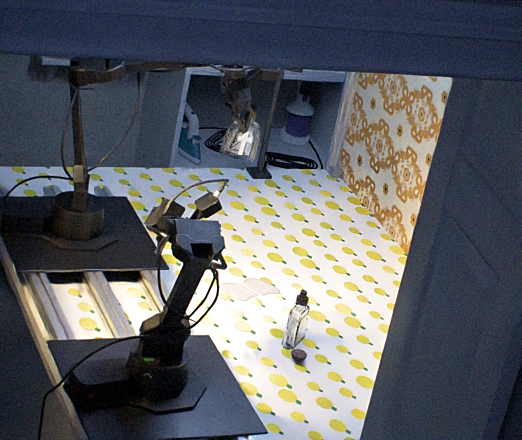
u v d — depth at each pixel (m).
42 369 4.181
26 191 3.889
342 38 1.507
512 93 2.261
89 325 3.354
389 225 4.101
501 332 2.258
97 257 3.551
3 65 4.879
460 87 2.433
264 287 3.677
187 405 3.047
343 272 3.841
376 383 2.718
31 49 1.394
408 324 2.592
